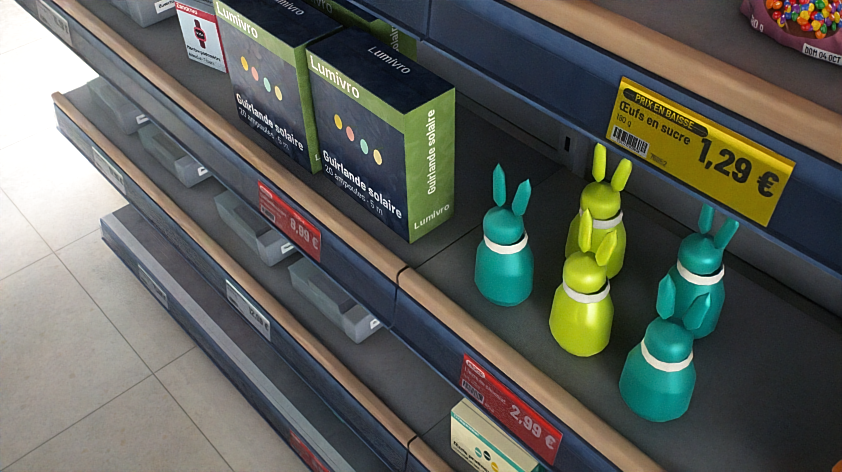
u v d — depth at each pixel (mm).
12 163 2700
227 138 1201
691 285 874
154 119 1382
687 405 832
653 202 1093
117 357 2115
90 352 2129
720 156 604
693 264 846
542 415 882
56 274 2333
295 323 1449
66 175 2649
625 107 652
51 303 2254
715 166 611
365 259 1044
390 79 945
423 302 974
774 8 619
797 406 859
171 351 2125
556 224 1064
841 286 931
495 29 728
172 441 1933
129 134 1881
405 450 1292
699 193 633
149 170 1786
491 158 1164
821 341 919
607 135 676
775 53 624
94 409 2003
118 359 2111
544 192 1110
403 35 1095
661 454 822
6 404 2019
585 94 680
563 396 858
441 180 1015
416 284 977
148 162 1806
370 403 1326
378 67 963
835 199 553
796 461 813
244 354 1927
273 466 1880
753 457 818
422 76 948
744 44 634
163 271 2126
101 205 2540
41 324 2201
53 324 2200
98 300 2258
